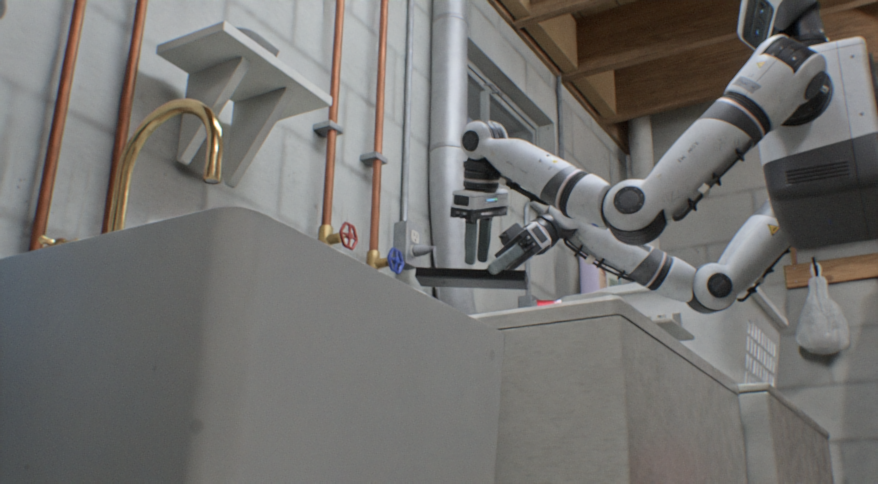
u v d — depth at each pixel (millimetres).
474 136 1577
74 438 898
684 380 1520
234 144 1730
